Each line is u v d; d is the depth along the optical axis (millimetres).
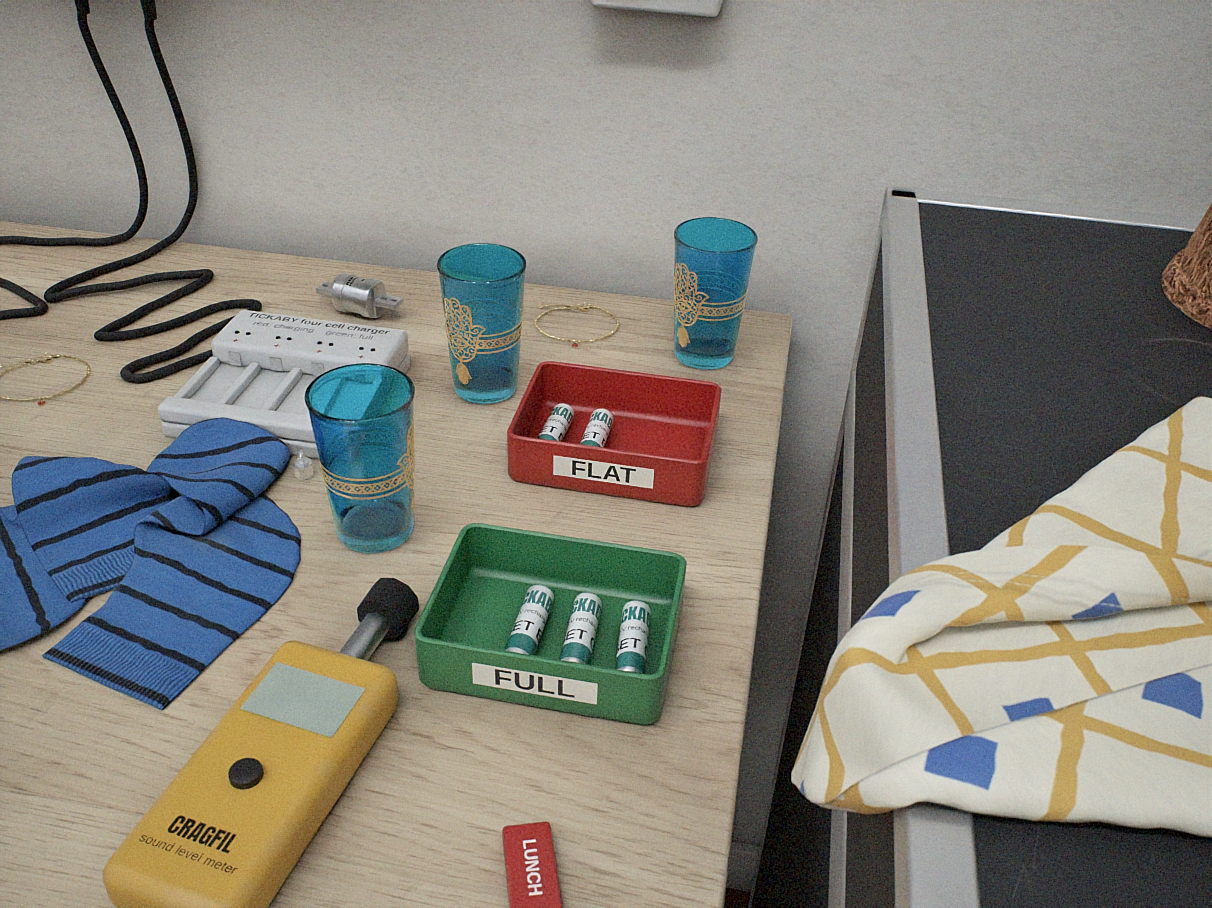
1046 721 303
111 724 521
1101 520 380
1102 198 785
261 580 600
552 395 743
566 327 837
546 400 744
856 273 853
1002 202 620
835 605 600
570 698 527
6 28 871
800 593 1047
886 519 432
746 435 730
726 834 484
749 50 774
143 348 793
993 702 321
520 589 600
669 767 512
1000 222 601
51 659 550
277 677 511
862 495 538
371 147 870
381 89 841
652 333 834
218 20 834
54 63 880
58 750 508
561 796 497
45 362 772
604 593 599
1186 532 383
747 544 641
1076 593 343
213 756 474
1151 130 753
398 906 451
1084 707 308
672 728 531
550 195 865
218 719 526
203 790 460
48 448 694
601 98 813
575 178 853
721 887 463
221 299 855
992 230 592
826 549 723
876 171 805
